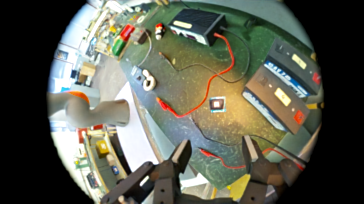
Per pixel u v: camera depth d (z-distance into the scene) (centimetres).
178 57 35.9
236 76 26.1
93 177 82.8
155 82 38.0
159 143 94.1
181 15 29.6
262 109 18.6
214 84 28.8
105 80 246.7
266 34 22.1
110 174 129.4
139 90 43.3
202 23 25.4
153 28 47.5
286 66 12.9
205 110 29.0
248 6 23.4
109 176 124.3
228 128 25.3
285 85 12.9
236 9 27.4
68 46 204.3
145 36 46.1
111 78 222.8
